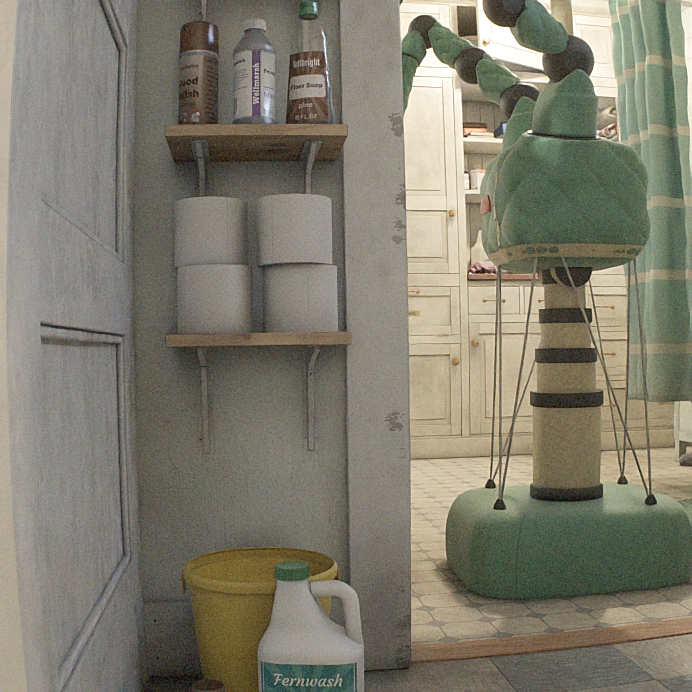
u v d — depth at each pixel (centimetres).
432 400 417.5
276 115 137.5
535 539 176.0
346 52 136.6
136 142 135.1
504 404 421.3
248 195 137.1
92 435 96.8
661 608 163.0
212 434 136.5
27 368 62.1
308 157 128.8
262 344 120.5
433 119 417.0
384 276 137.4
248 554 133.6
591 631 151.2
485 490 210.2
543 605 170.7
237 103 124.1
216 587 113.2
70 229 79.2
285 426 137.9
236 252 124.9
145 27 135.1
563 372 192.0
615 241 182.0
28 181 62.2
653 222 287.8
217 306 121.9
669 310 289.2
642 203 182.3
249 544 137.3
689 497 284.4
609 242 181.9
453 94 417.9
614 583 176.3
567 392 191.7
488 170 200.6
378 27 137.1
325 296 125.2
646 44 285.8
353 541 137.1
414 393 416.5
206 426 135.1
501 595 176.4
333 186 138.5
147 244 135.4
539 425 195.4
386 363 137.5
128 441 118.8
